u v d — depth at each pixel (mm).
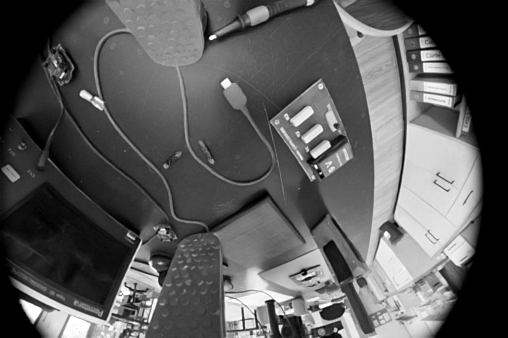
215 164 174
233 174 184
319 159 152
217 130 150
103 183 176
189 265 58
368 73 624
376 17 208
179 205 209
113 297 140
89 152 146
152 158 162
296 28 92
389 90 670
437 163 612
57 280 91
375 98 714
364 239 331
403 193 1130
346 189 213
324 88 117
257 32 96
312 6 78
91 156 150
